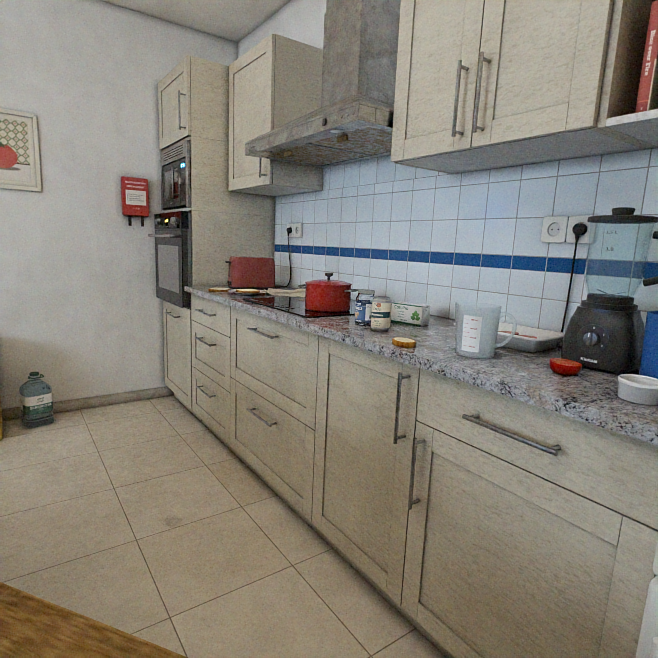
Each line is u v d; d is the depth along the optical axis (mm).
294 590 1572
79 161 2879
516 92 1230
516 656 1073
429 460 1249
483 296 1741
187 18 2978
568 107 1117
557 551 971
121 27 2886
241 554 1742
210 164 2737
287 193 2791
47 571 1612
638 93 1052
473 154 1439
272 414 2001
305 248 2747
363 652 1343
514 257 1624
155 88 3056
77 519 1913
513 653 1079
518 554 1049
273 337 1891
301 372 1788
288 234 2846
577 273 1449
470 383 1072
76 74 2793
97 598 1502
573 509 930
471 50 1327
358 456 1522
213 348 2553
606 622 891
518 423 1019
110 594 1521
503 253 1659
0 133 2630
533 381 1010
